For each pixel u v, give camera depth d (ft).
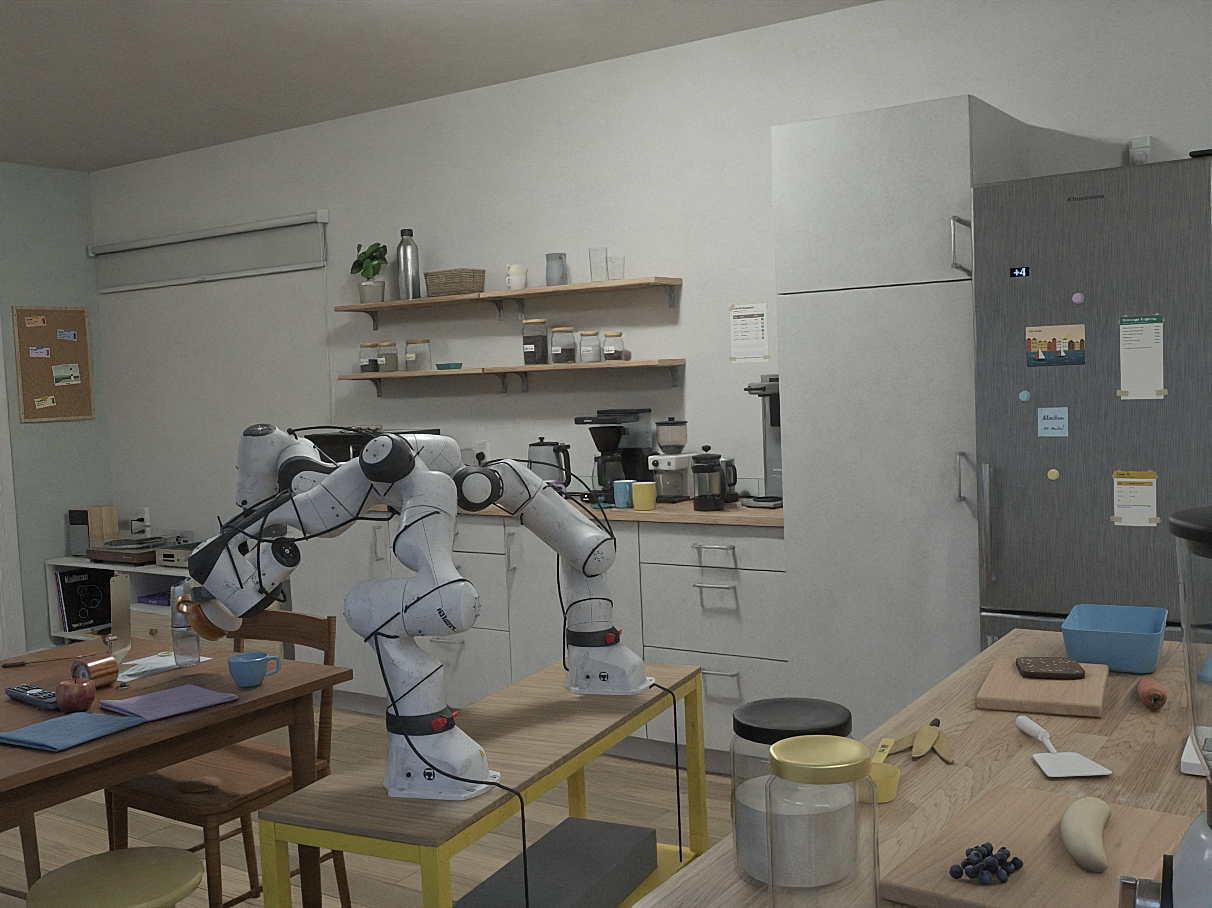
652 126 14.929
